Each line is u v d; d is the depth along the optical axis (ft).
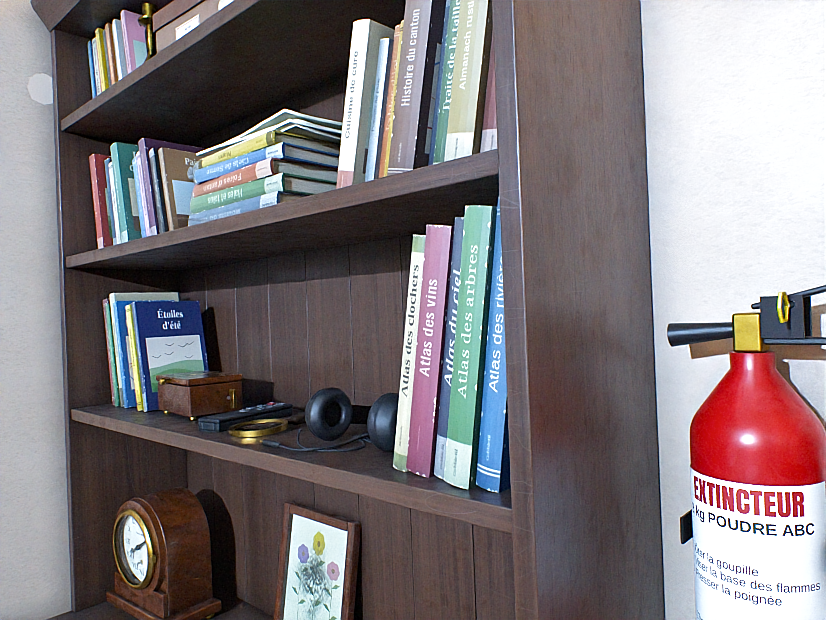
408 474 2.087
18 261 3.959
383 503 3.150
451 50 2.034
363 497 3.252
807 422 1.683
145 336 3.820
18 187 3.972
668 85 2.169
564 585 1.720
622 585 1.979
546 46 1.739
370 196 2.044
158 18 3.311
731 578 1.712
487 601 2.713
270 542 3.853
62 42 4.054
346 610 3.181
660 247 2.202
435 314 1.988
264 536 3.897
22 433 3.946
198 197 3.076
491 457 1.845
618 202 2.043
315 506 3.534
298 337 3.606
